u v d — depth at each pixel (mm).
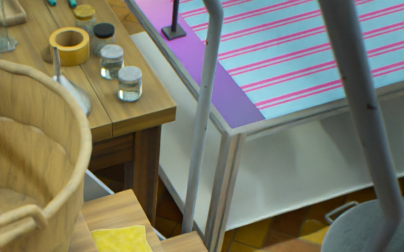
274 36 1901
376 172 804
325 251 2009
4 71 1037
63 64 1649
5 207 1171
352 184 2213
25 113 1076
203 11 2003
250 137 1725
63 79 1472
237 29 1933
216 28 1266
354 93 673
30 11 1820
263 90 1748
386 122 2402
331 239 2005
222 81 1783
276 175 2257
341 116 2436
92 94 1574
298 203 2170
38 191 1160
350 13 581
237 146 1740
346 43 609
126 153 1649
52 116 1030
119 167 2652
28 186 1172
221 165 1820
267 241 2369
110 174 2628
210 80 1364
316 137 2370
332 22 588
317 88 1741
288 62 1820
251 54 1852
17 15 1761
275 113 1686
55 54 1421
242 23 1952
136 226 1426
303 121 1751
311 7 1985
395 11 1945
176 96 2559
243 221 2130
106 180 2608
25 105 1064
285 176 2252
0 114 1105
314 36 1890
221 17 1250
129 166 1729
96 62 1656
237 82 1775
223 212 1962
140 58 1658
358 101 683
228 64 1828
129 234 1416
